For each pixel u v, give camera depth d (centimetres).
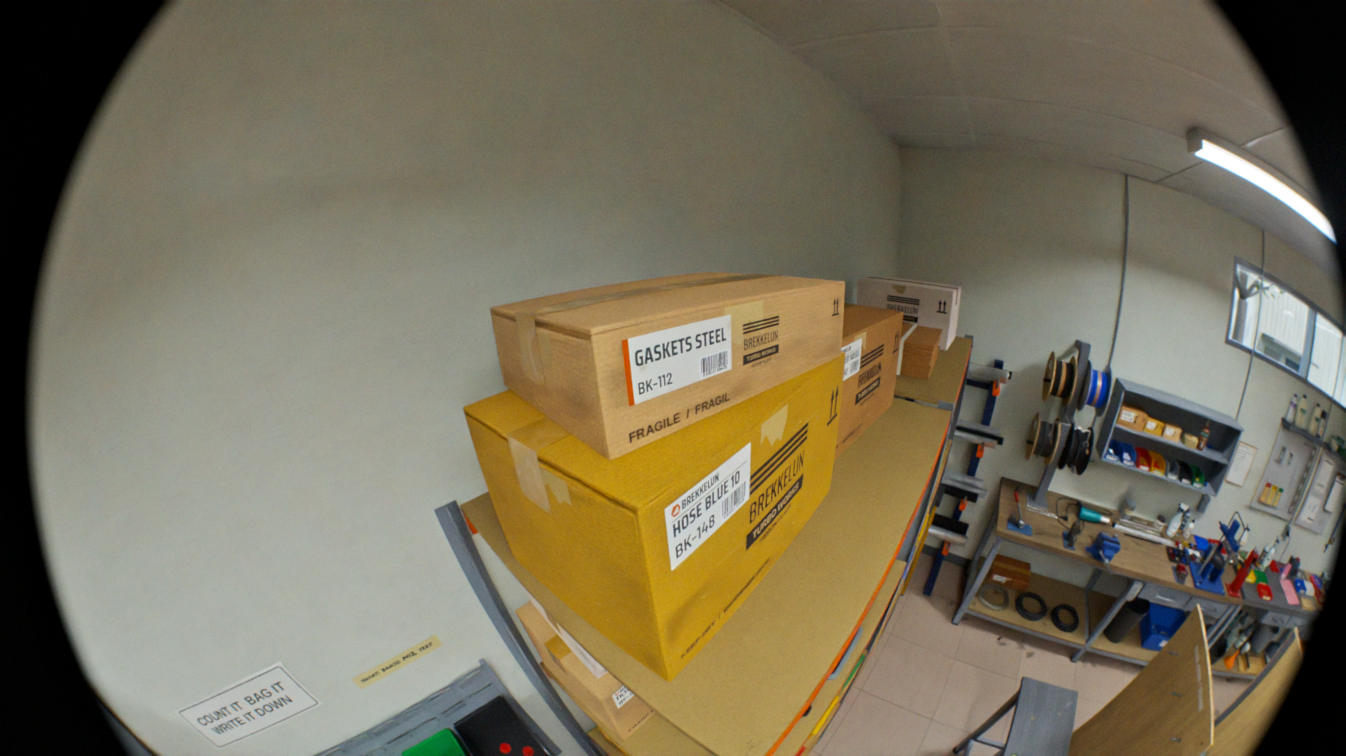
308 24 16.8
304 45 18.4
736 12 69.3
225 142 16.4
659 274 77.9
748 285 38.7
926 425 71.3
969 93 95.3
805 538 46.5
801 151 108.6
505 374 40.1
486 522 51.1
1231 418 78.6
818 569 41.4
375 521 45.3
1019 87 75.7
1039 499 184.3
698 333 28.3
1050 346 175.6
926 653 194.6
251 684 24.9
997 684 156.9
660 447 27.5
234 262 23.5
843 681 66.0
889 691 176.5
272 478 32.3
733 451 28.6
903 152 196.1
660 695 28.5
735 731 24.9
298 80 20.7
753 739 24.1
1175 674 33.7
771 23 74.8
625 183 65.7
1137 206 105.4
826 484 52.7
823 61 96.5
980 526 238.7
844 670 68.5
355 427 41.5
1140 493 143.6
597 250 65.5
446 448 53.0
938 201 194.8
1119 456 146.5
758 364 34.3
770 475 35.1
